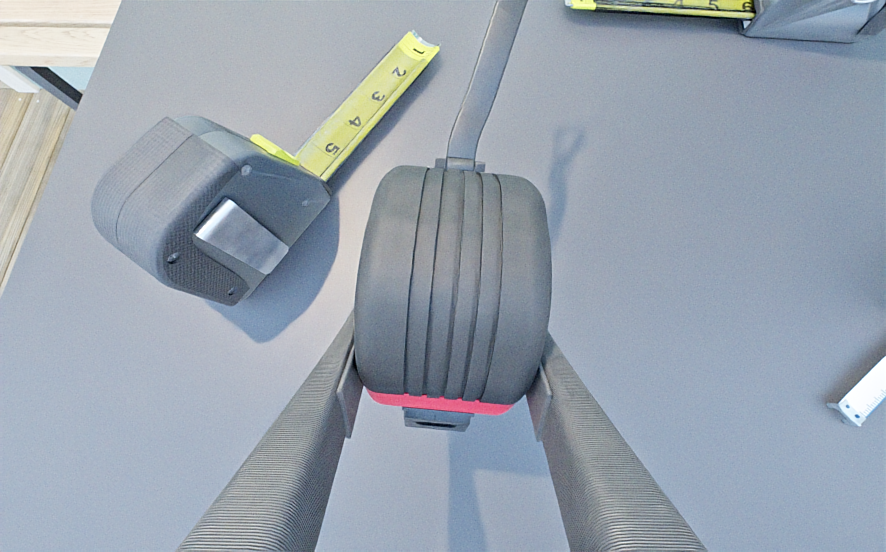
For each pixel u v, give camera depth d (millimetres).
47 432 187
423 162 232
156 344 199
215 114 244
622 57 256
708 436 184
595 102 245
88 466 182
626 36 261
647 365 195
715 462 181
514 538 172
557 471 67
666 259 212
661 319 202
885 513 174
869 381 186
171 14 270
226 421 188
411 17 268
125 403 190
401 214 71
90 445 185
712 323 201
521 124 240
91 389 193
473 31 263
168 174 138
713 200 223
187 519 175
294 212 198
